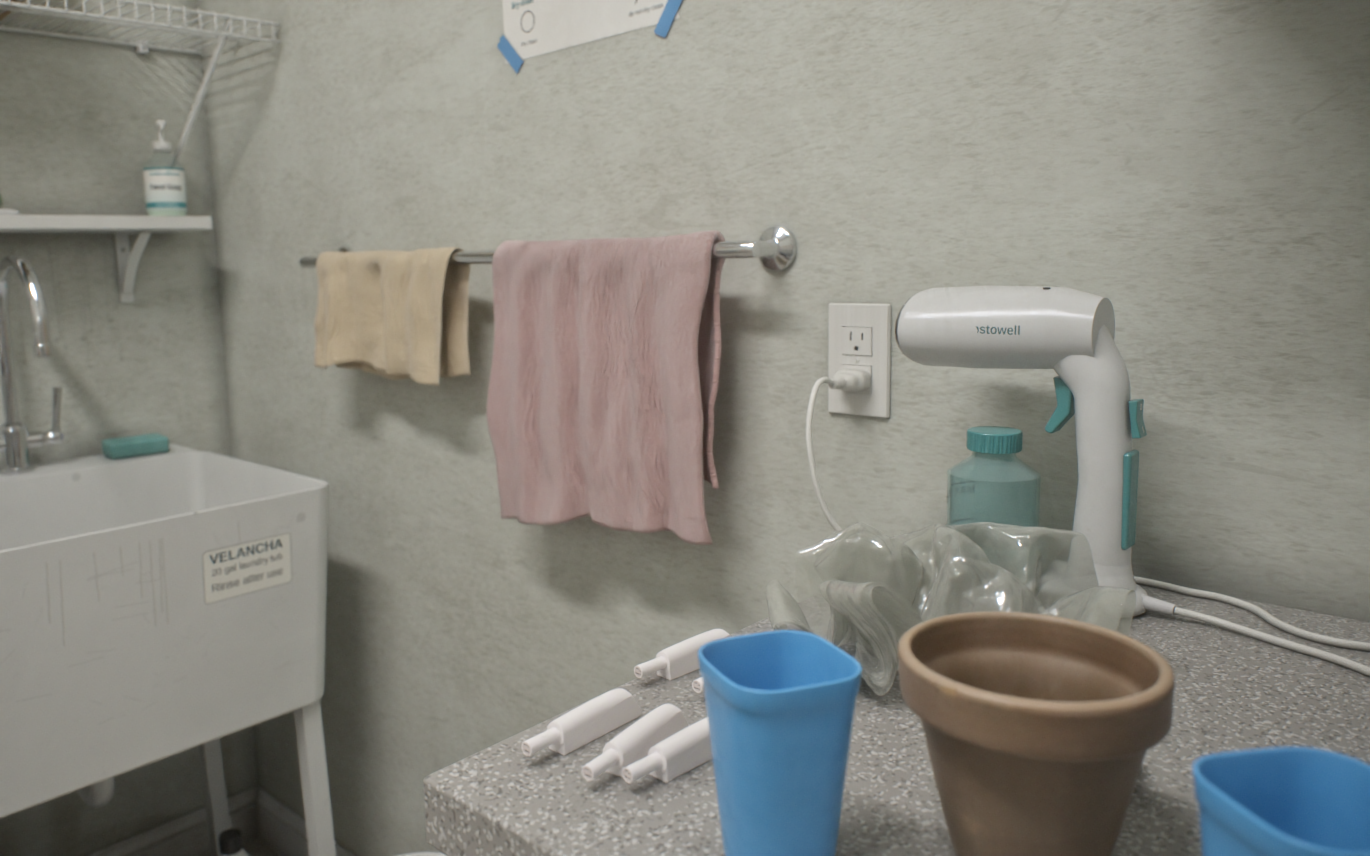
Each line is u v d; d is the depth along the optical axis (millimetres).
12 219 1599
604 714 606
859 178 1017
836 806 450
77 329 1830
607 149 1249
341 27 1616
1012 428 849
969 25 923
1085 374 768
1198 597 813
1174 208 825
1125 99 841
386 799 1792
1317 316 767
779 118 1074
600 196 1266
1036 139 894
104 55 1828
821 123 1040
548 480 1272
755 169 1102
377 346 1526
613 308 1171
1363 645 698
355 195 1643
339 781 1903
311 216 1743
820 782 441
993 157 922
